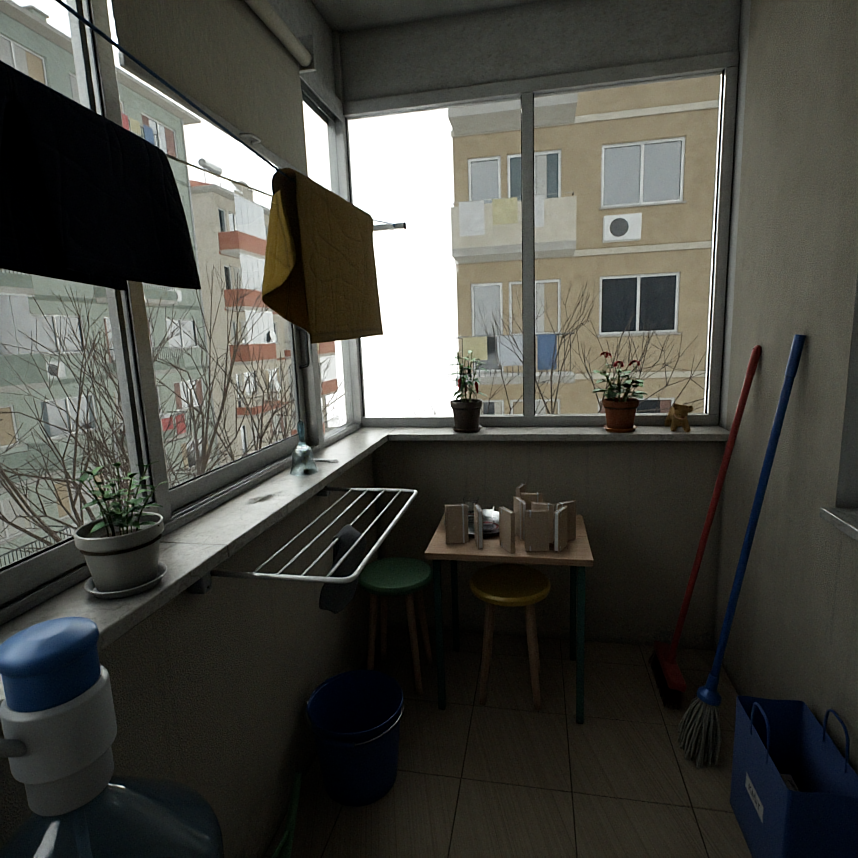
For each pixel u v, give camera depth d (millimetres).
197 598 1153
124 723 948
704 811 1508
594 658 2228
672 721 1856
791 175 1549
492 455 2292
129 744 960
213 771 1208
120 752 939
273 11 1467
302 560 1670
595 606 2321
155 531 897
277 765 1504
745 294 1893
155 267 828
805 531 1476
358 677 1767
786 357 1585
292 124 1671
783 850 1202
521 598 1846
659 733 1804
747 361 1877
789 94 1560
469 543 1901
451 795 1593
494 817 1515
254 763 1382
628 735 1800
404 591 1952
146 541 888
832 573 1342
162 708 1044
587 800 1558
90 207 705
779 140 1625
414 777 1663
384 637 2242
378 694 1759
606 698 1985
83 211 694
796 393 1524
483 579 1992
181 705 1100
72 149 680
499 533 1865
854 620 1250
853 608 1254
